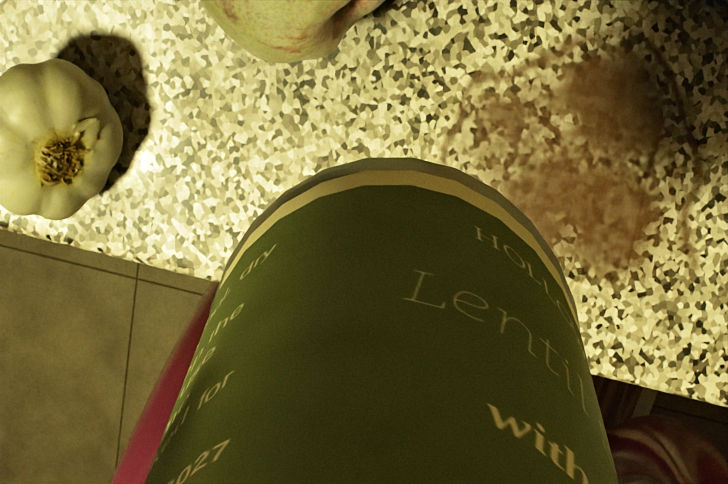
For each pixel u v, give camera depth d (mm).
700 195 365
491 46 360
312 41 314
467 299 153
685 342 378
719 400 382
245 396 135
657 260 372
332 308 148
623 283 375
